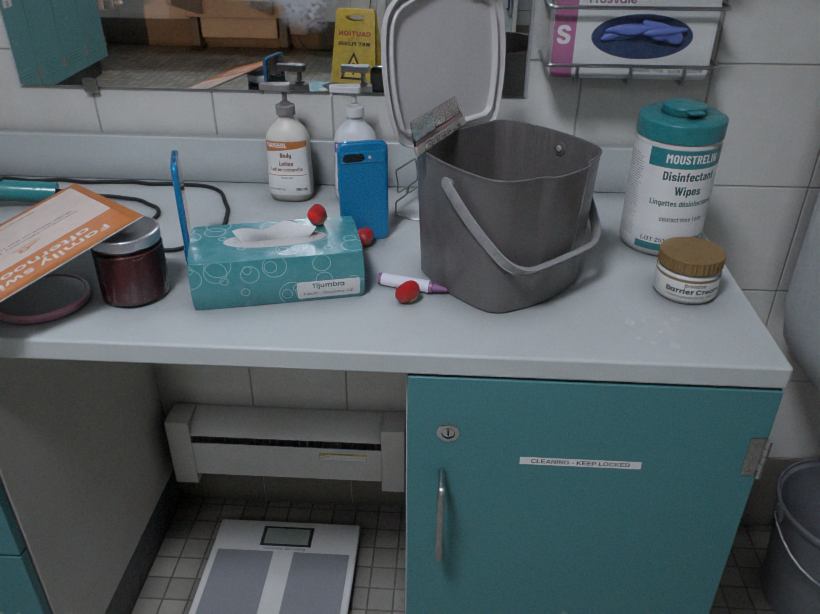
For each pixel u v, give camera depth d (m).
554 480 0.940
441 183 0.879
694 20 1.059
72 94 1.248
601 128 1.225
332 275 0.938
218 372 1.538
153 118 1.261
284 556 1.553
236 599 1.462
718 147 0.990
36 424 1.103
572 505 0.961
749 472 0.912
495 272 0.893
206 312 0.926
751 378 0.841
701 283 0.927
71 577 1.227
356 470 1.570
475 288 0.921
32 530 1.104
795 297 1.249
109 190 1.263
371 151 1.035
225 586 1.487
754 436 0.884
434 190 0.914
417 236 1.117
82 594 1.267
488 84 1.023
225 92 1.231
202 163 1.281
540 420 0.891
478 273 0.906
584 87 1.192
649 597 1.046
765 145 1.224
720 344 0.872
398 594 1.511
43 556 1.137
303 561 1.541
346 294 0.957
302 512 1.699
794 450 1.556
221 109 1.246
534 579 1.040
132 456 1.451
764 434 0.882
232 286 0.919
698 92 1.186
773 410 0.863
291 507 1.713
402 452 1.534
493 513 0.977
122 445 1.403
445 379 0.867
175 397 1.580
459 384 0.870
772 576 1.464
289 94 1.226
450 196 0.874
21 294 0.942
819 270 1.171
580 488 0.945
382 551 1.604
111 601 1.381
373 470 1.568
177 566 1.568
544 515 0.974
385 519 1.682
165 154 1.277
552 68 1.105
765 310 1.386
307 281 0.935
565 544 1.000
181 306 0.938
